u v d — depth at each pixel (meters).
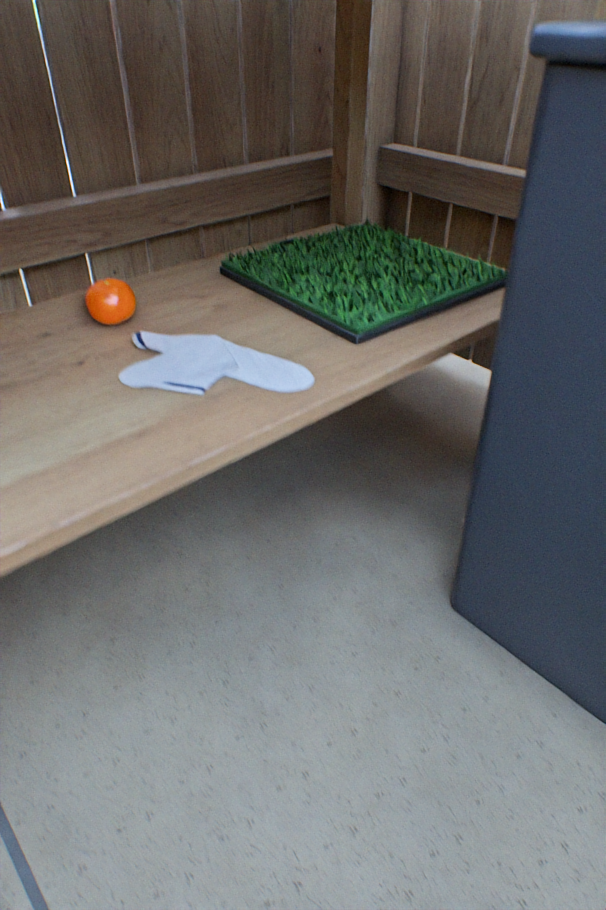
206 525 0.961
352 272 0.886
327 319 0.776
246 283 0.886
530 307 0.555
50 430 0.604
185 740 0.686
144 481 0.542
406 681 0.745
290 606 0.835
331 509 0.991
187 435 0.598
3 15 0.759
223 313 0.822
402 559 0.904
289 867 0.588
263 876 0.582
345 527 0.958
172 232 0.993
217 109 0.996
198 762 0.667
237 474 1.061
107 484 0.539
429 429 1.170
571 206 0.491
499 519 0.693
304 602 0.841
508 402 0.617
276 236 1.190
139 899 0.567
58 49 0.814
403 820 0.621
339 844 0.603
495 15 0.986
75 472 0.552
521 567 0.698
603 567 0.612
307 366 0.707
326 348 0.743
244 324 0.795
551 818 0.623
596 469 0.572
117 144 0.918
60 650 0.779
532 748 0.680
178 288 0.890
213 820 0.621
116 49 0.859
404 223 1.285
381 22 1.077
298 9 1.010
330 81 1.112
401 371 0.718
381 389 1.286
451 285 0.845
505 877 0.581
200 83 0.958
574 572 0.642
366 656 0.773
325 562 0.899
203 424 0.613
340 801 0.635
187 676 0.750
